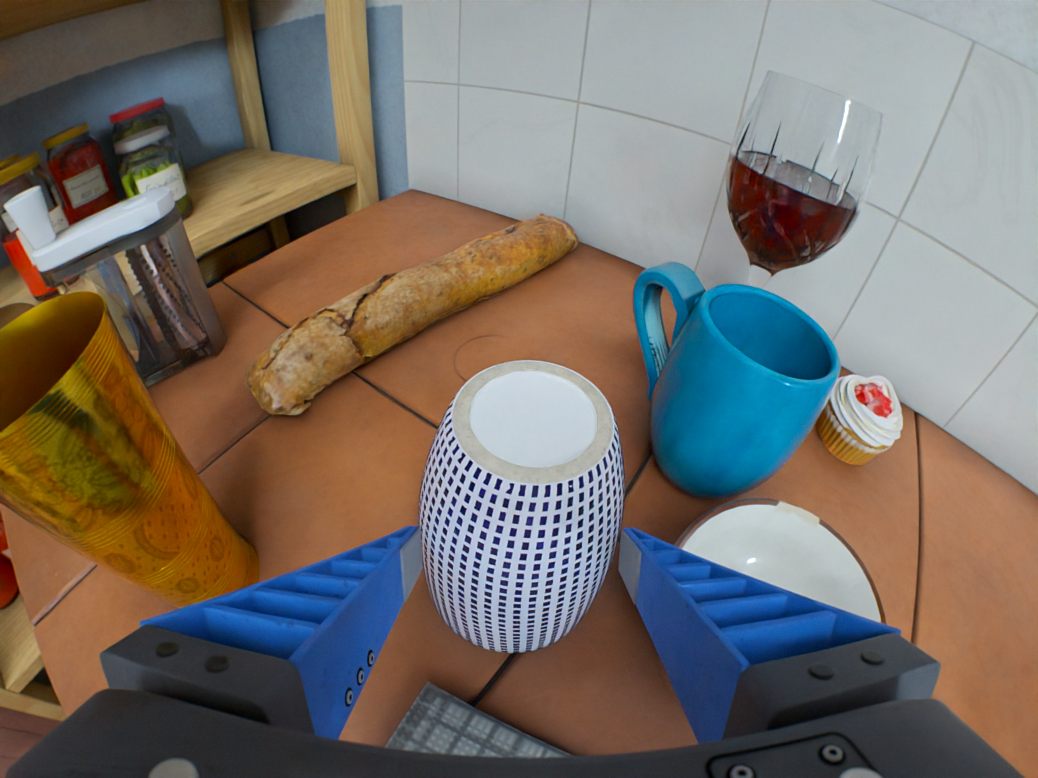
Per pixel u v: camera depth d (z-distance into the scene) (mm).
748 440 191
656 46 281
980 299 233
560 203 441
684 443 217
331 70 426
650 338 256
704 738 69
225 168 545
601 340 347
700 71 276
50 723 483
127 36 362
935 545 228
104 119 408
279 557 212
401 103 472
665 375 226
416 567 148
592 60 319
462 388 135
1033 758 118
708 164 326
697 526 180
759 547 202
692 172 340
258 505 232
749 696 56
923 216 235
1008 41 125
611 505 132
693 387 201
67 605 168
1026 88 132
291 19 459
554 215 455
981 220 203
